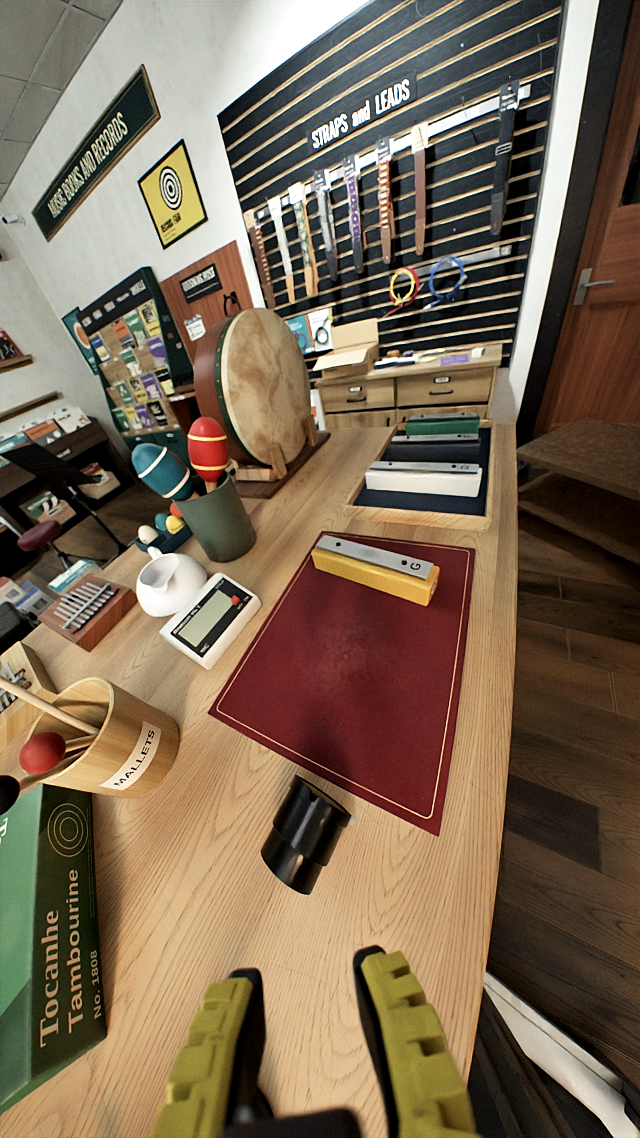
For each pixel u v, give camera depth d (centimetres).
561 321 139.0
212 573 55.2
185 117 142.0
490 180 115.0
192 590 47.8
